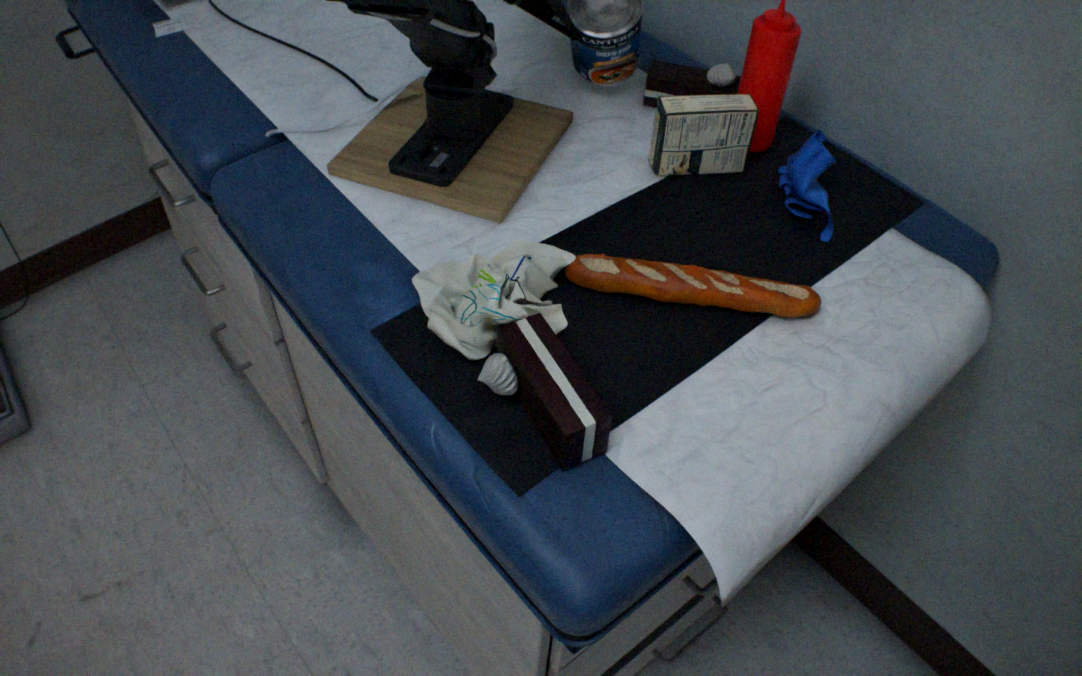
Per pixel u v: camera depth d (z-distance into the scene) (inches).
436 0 23.37
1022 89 30.75
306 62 41.18
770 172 35.96
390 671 50.96
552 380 24.55
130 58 41.71
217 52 41.90
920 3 32.63
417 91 38.24
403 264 30.80
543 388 24.32
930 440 44.16
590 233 32.42
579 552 22.96
